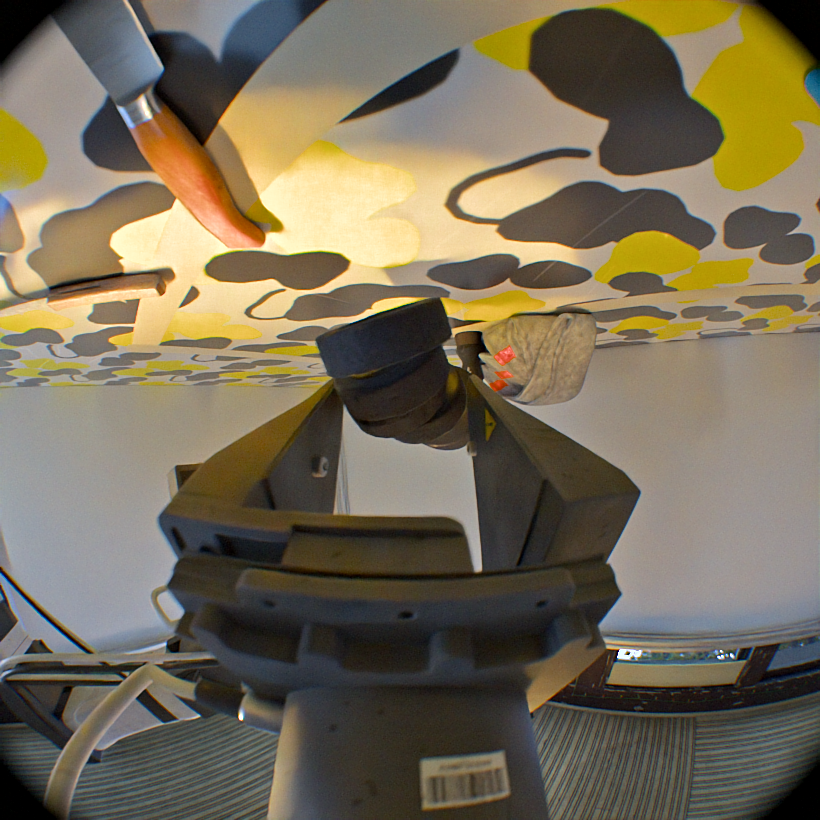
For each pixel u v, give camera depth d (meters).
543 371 0.366
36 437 0.326
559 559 0.060
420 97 0.072
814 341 0.228
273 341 0.388
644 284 0.228
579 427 0.579
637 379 0.502
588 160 0.096
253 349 0.415
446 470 0.778
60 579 0.314
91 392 0.447
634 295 0.259
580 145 0.088
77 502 0.396
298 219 0.144
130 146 0.055
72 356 0.254
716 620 0.345
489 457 0.097
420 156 0.106
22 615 0.189
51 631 0.242
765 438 0.325
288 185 0.114
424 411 0.112
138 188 0.080
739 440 0.365
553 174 0.111
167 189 0.089
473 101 0.073
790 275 0.120
